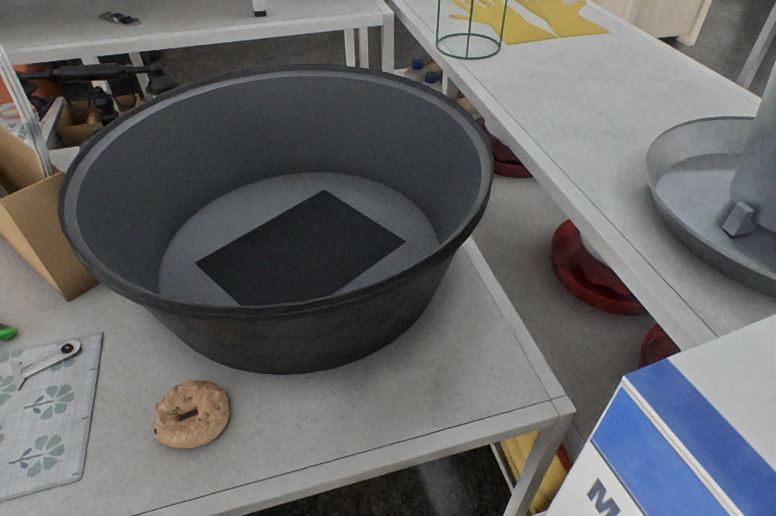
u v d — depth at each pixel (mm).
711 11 3878
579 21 1097
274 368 666
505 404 661
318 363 666
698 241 540
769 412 172
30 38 1047
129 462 608
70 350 714
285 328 559
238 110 917
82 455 612
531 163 723
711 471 158
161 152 842
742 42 3439
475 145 744
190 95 863
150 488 586
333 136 969
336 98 933
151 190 828
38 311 779
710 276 548
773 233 596
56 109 1413
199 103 875
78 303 790
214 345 621
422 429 636
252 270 815
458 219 765
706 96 847
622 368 875
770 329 197
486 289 807
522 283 1021
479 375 692
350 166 991
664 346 905
